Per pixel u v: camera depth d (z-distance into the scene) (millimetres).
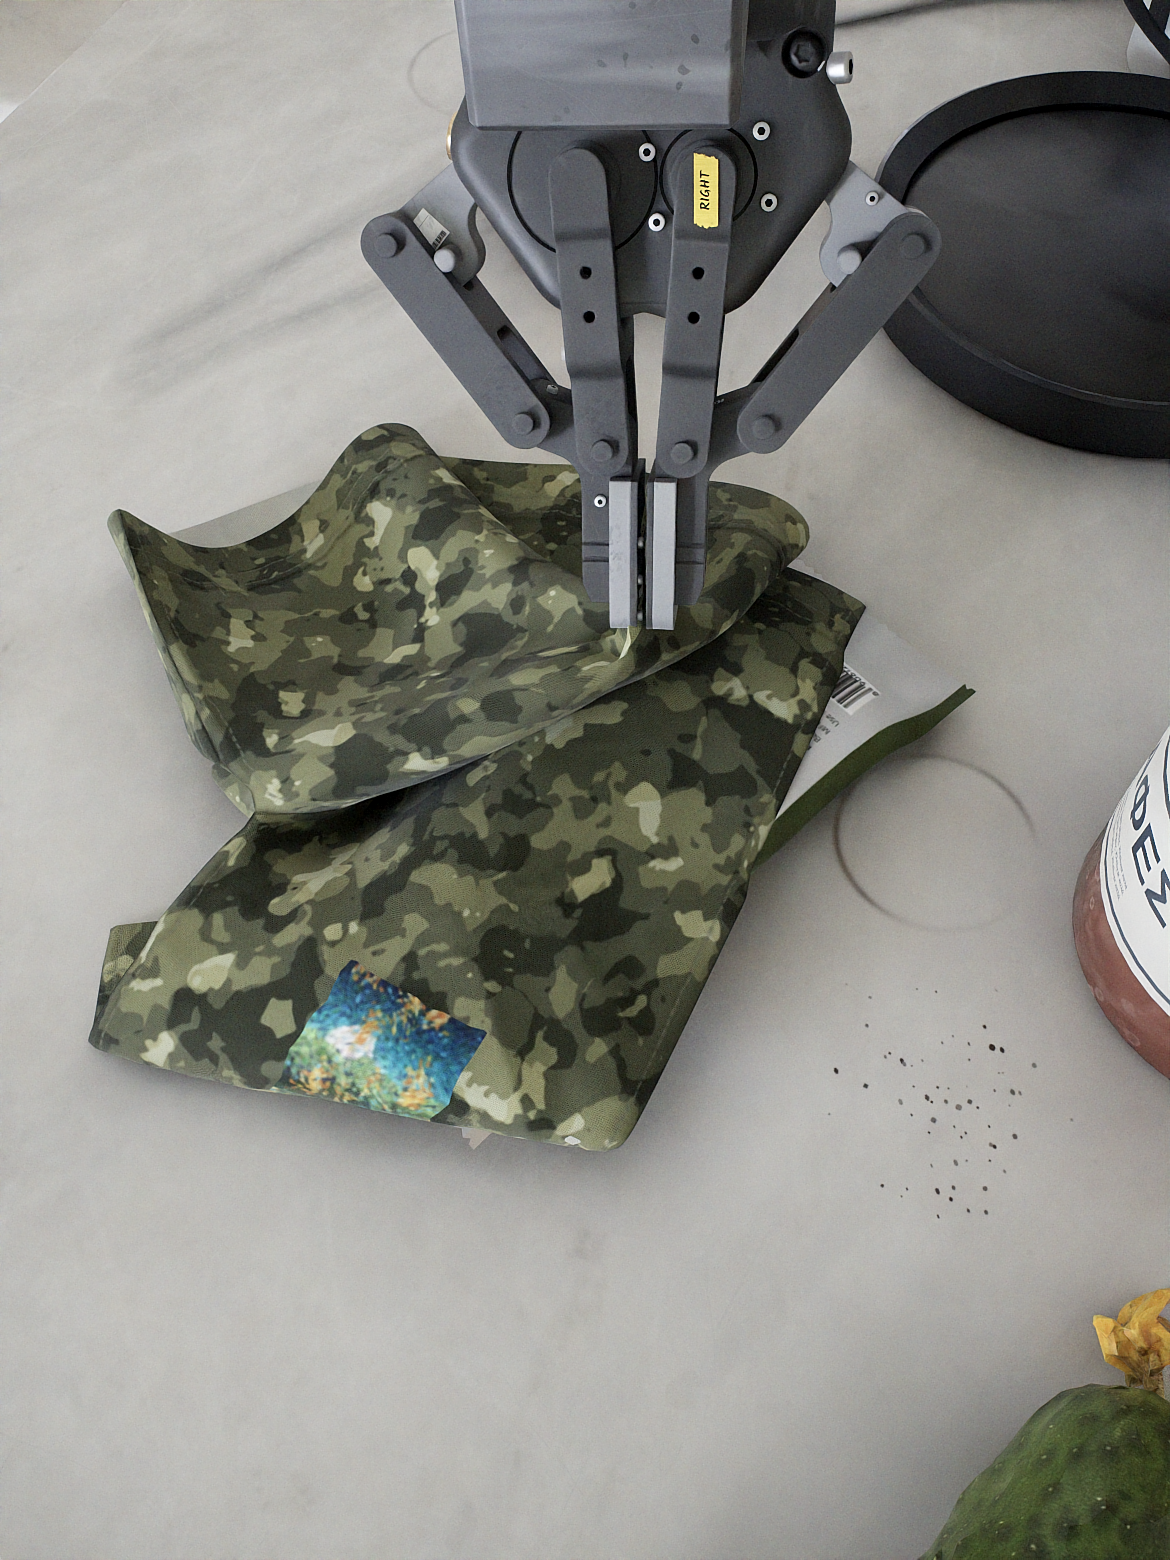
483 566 382
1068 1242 317
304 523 427
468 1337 307
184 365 469
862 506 434
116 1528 288
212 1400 301
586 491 320
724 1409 299
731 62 200
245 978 326
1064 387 428
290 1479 293
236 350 473
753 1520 288
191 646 378
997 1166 326
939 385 458
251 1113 334
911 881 365
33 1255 317
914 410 455
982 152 501
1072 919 355
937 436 449
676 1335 307
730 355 470
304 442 450
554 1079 311
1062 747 387
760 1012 346
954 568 420
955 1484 291
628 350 312
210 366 469
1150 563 421
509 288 488
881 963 353
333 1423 298
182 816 377
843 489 438
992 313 456
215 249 501
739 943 356
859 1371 303
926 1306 310
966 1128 331
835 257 292
